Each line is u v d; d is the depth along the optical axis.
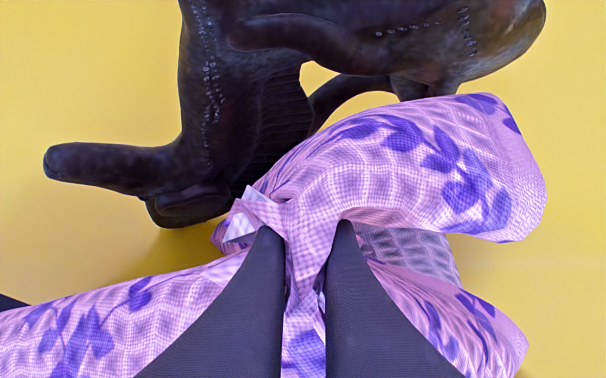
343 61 0.237
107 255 0.295
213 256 0.297
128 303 0.189
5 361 0.212
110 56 0.325
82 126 0.314
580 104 0.325
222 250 0.285
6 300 0.288
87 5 0.334
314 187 0.160
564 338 0.290
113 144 0.266
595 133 0.321
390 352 0.126
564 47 0.335
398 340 0.128
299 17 0.226
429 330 0.192
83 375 0.194
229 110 0.251
